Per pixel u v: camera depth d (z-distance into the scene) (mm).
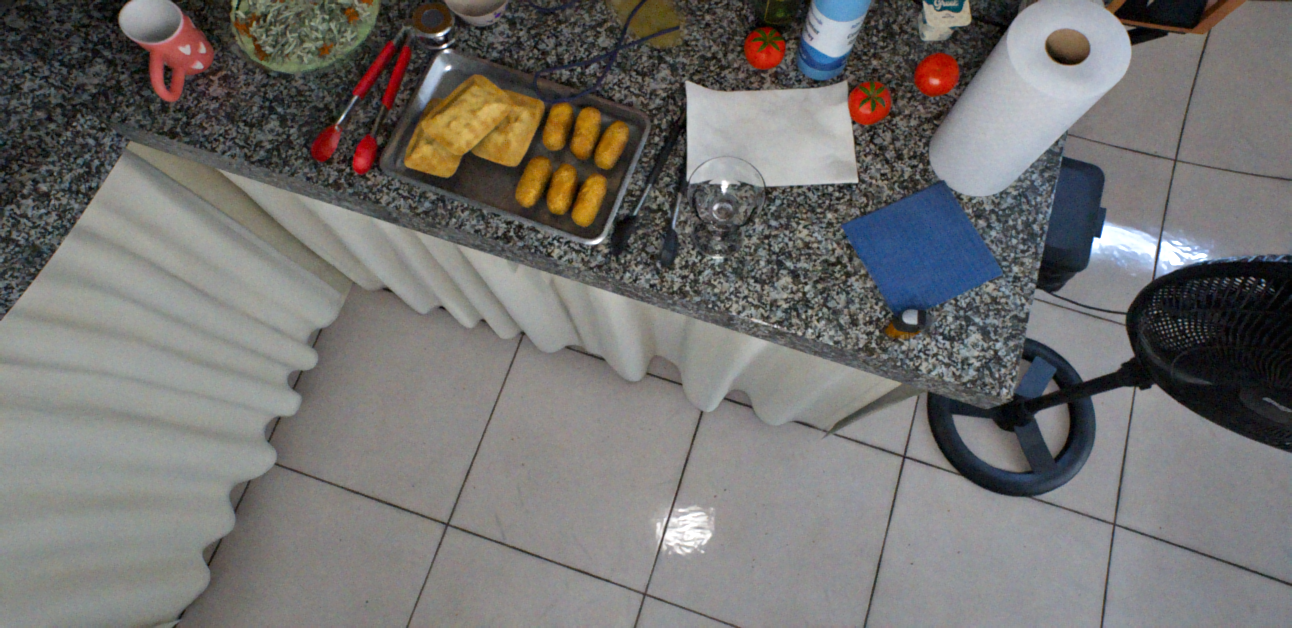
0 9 1036
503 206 967
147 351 1271
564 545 1758
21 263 1003
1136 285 1925
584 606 1720
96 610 1385
